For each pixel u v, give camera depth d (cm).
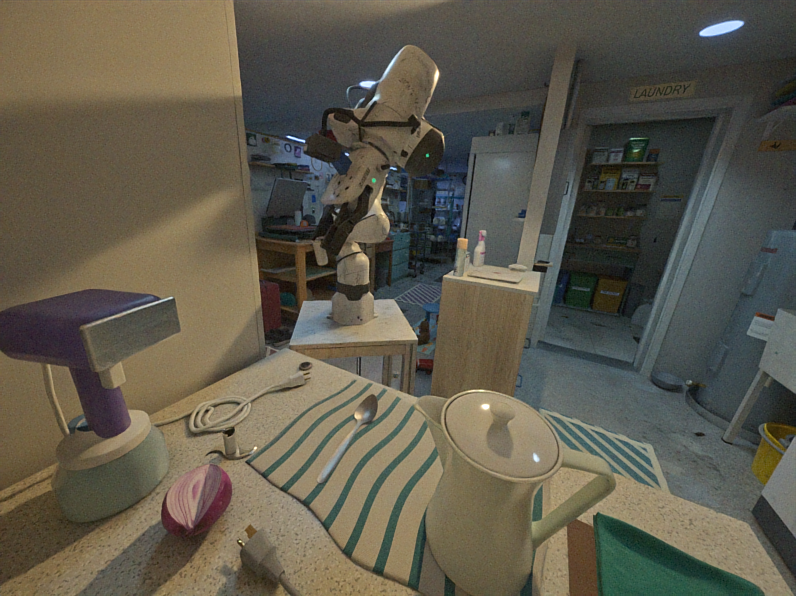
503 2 117.2
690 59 171.0
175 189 50.4
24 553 30.9
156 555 31.4
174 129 48.6
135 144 44.6
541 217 178.8
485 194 286.4
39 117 36.0
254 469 42.0
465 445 27.3
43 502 36.0
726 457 159.0
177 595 28.3
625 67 183.7
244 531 34.1
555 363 249.9
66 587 28.5
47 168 37.3
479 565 28.8
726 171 190.2
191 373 58.8
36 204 37.0
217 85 53.3
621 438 167.8
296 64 182.2
